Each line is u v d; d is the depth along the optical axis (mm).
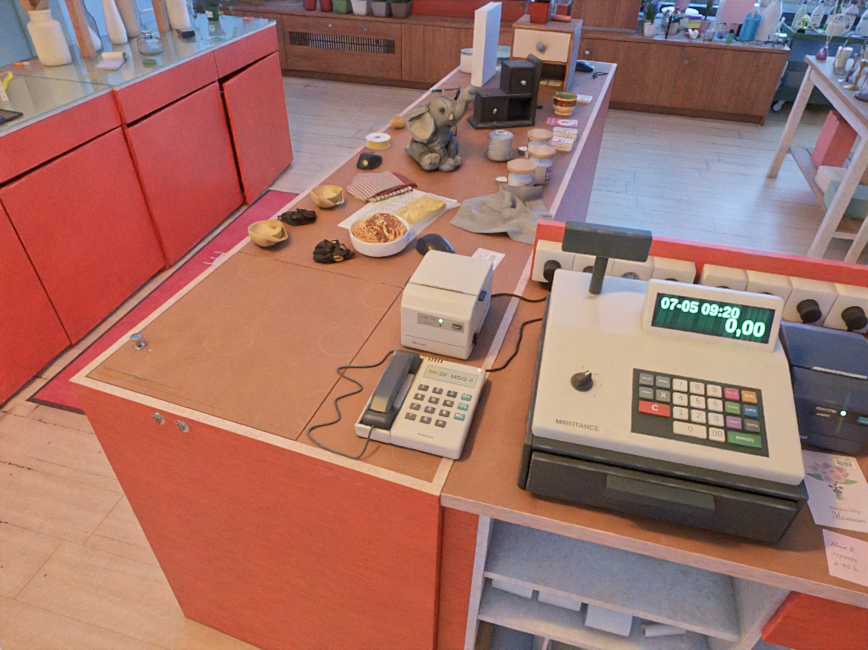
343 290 1325
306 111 5007
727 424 825
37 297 2283
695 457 806
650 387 870
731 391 856
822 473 943
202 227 3203
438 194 1728
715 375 879
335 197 1612
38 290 2282
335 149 4346
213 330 1202
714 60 4759
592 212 3624
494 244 1503
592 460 920
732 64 4743
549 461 834
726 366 888
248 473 1052
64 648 1556
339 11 5320
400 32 5264
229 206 3421
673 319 926
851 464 959
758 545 840
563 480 850
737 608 1005
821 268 1179
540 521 875
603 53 4939
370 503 973
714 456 801
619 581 1044
